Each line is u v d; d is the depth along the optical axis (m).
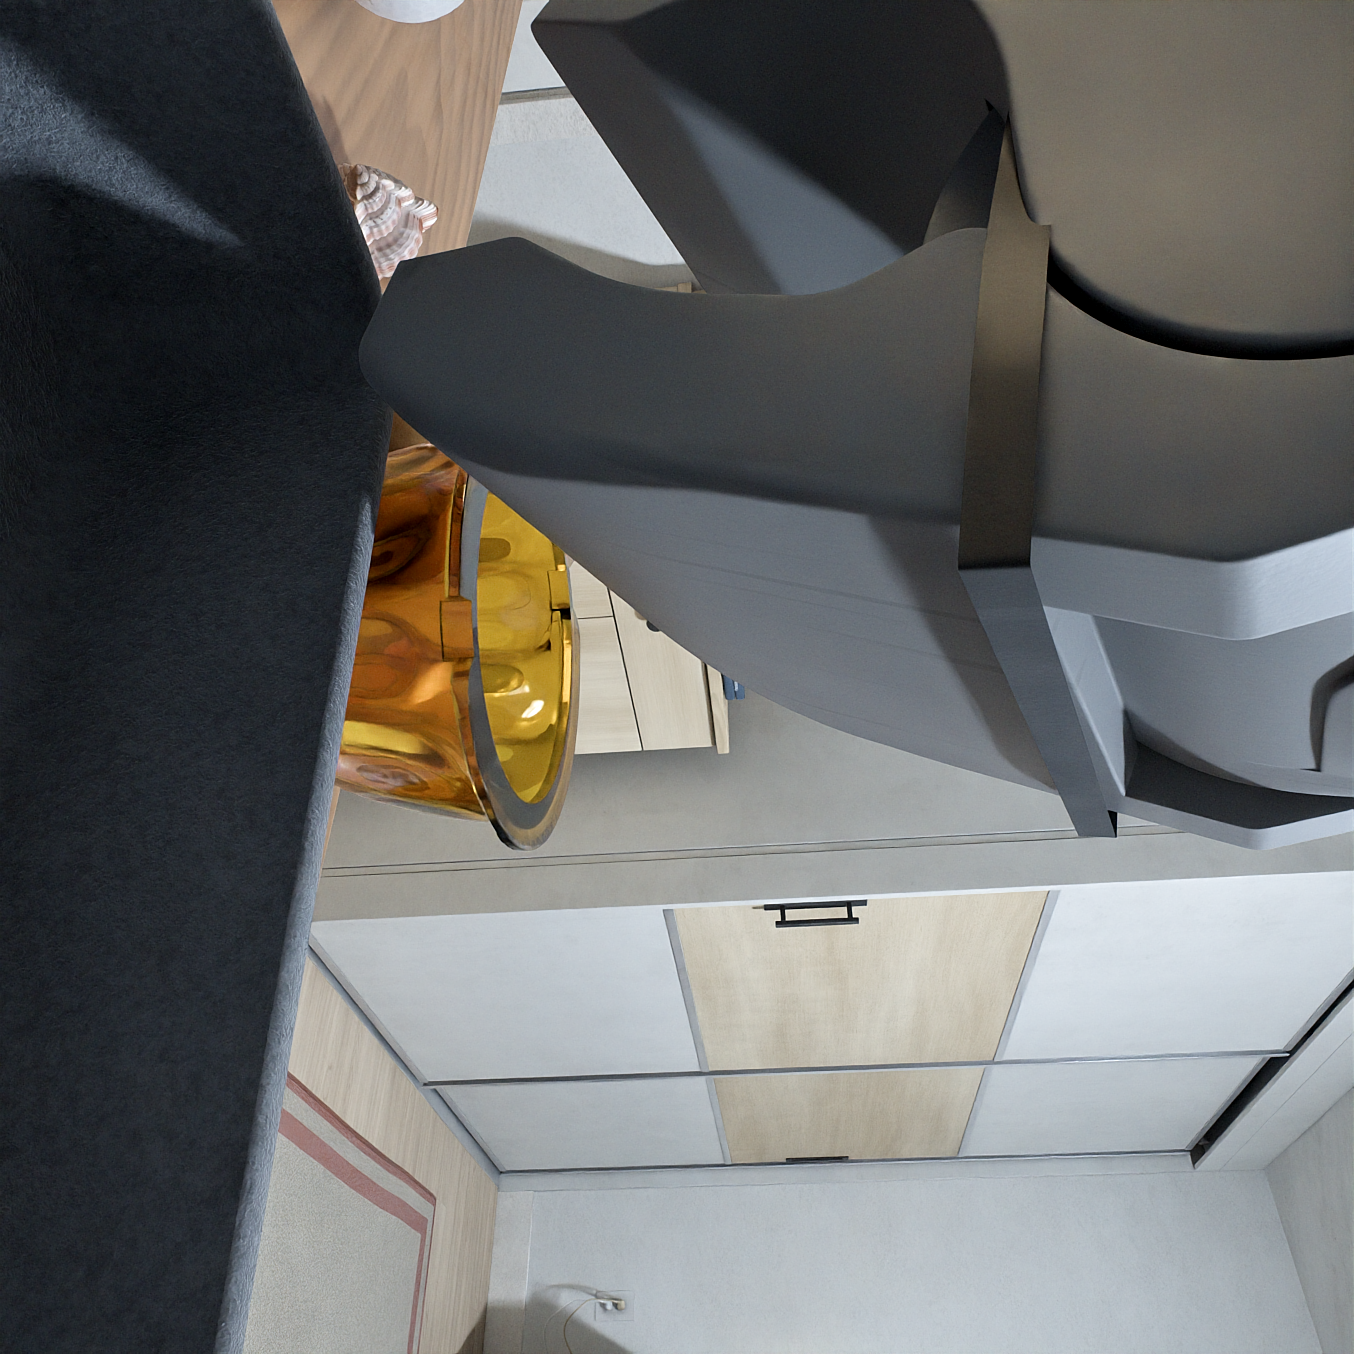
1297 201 0.072
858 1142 3.416
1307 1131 3.163
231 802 0.130
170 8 0.127
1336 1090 2.905
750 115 0.127
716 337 0.091
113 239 0.150
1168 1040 2.702
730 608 0.119
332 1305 2.287
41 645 0.139
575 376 0.099
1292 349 0.070
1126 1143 3.435
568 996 2.483
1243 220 0.074
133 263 0.153
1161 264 0.075
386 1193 2.630
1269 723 0.103
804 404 0.085
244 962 0.120
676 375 0.092
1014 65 0.087
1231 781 0.128
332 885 2.188
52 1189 0.108
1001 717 0.120
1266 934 2.260
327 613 0.144
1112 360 0.075
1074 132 0.082
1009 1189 3.502
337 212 0.151
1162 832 2.093
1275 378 0.069
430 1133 2.992
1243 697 0.098
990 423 0.075
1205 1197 3.436
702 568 0.109
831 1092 3.066
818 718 0.158
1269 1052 2.773
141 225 0.149
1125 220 0.078
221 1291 0.104
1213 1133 3.419
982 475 0.074
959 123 0.112
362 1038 2.555
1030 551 0.071
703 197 0.148
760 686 0.155
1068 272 0.079
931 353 0.081
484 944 2.279
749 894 2.090
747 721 2.347
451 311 0.119
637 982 2.427
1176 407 0.071
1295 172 0.073
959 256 0.083
